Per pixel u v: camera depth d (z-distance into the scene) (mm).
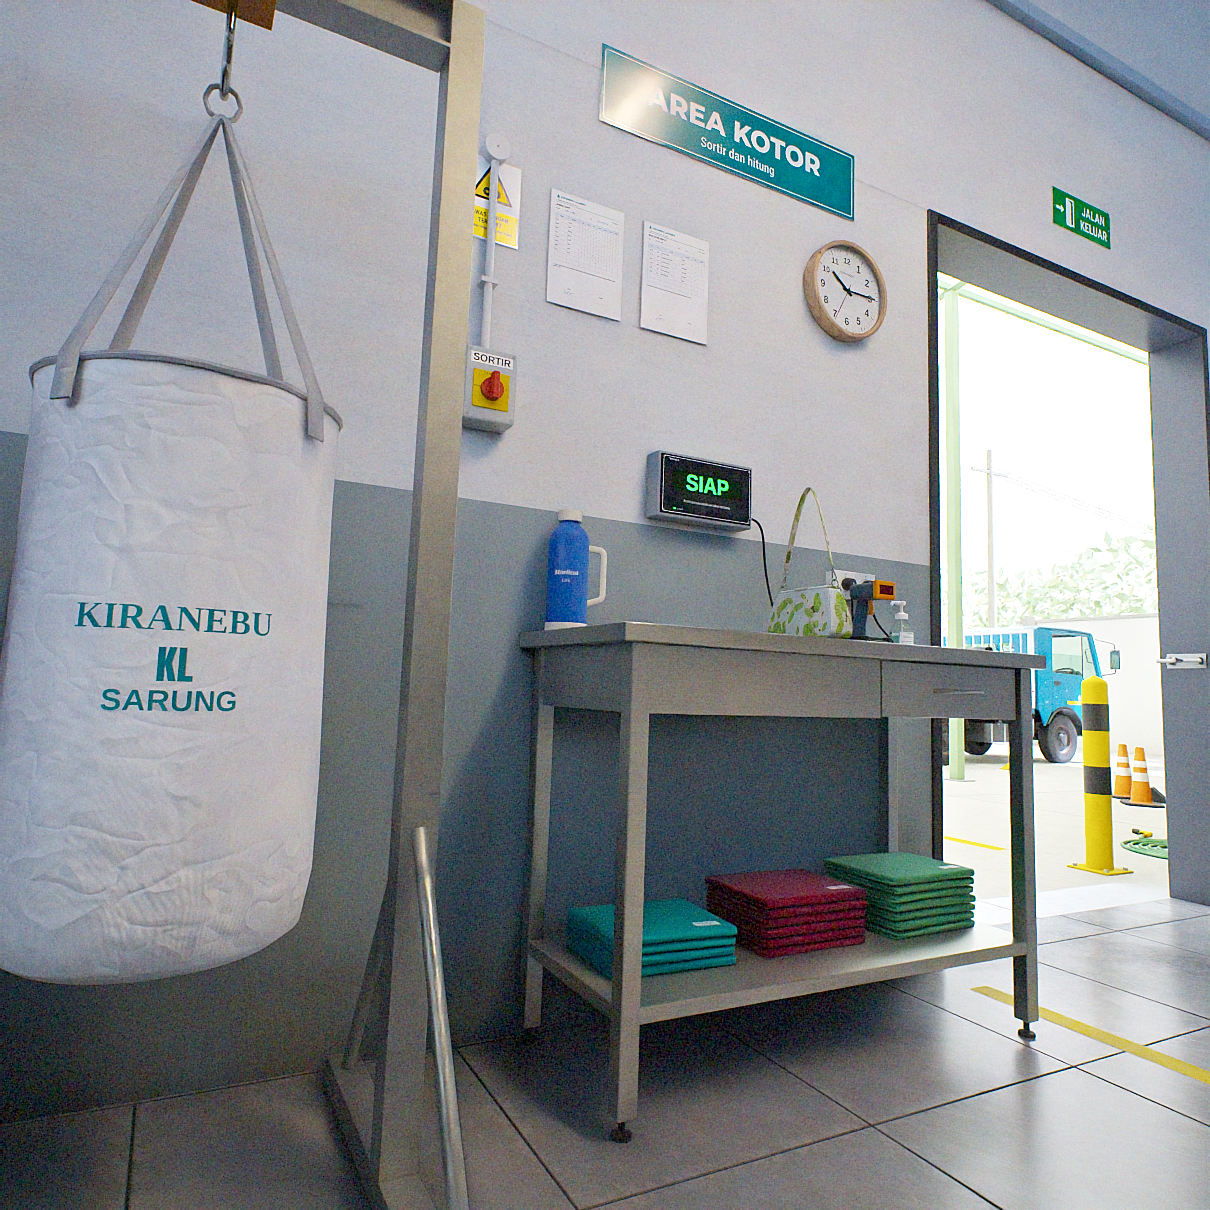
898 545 2514
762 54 2417
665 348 2166
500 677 1874
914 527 2554
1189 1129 1521
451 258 1356
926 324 2658
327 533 1210
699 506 2099
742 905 1811
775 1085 1630
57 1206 1183
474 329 1915
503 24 2018
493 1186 1269
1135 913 3098
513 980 1829
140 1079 1487
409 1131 1210
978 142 2865
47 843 921
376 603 1756
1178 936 2808
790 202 2421
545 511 1962
